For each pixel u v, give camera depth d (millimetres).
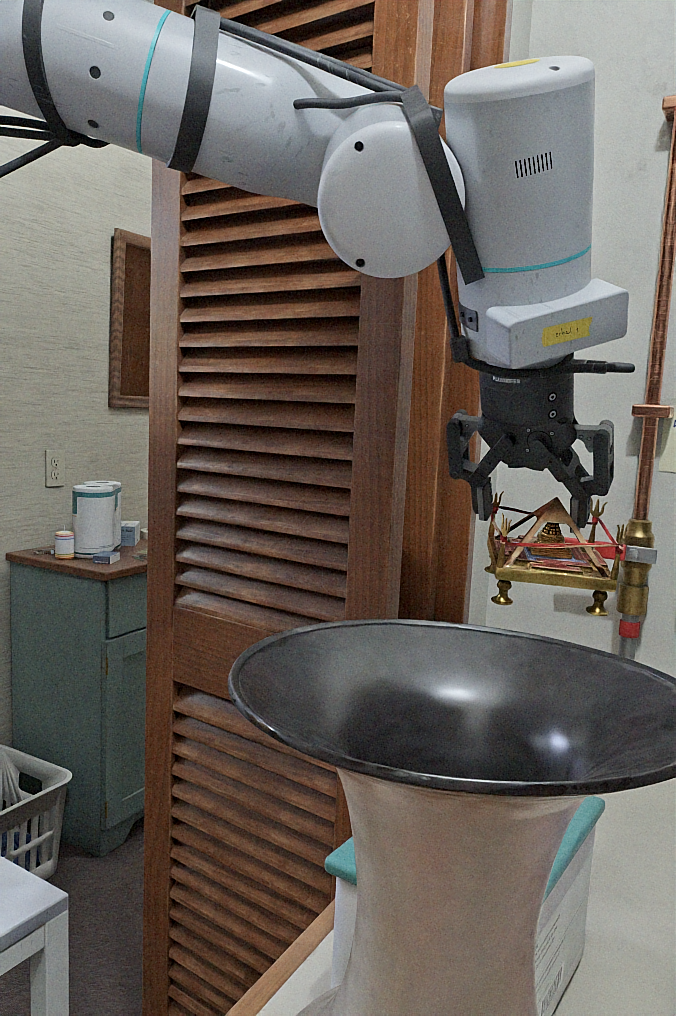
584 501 659
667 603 890
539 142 486
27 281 2191
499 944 257
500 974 260
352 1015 279
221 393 917
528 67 481
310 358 846
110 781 2117
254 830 948
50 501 2345
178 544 991
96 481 2308
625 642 879
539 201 505
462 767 318
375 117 521
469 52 831
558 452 639
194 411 952
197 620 972
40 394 2271
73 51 549
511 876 249
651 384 840
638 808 752
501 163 497
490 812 230
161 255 952
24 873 742
